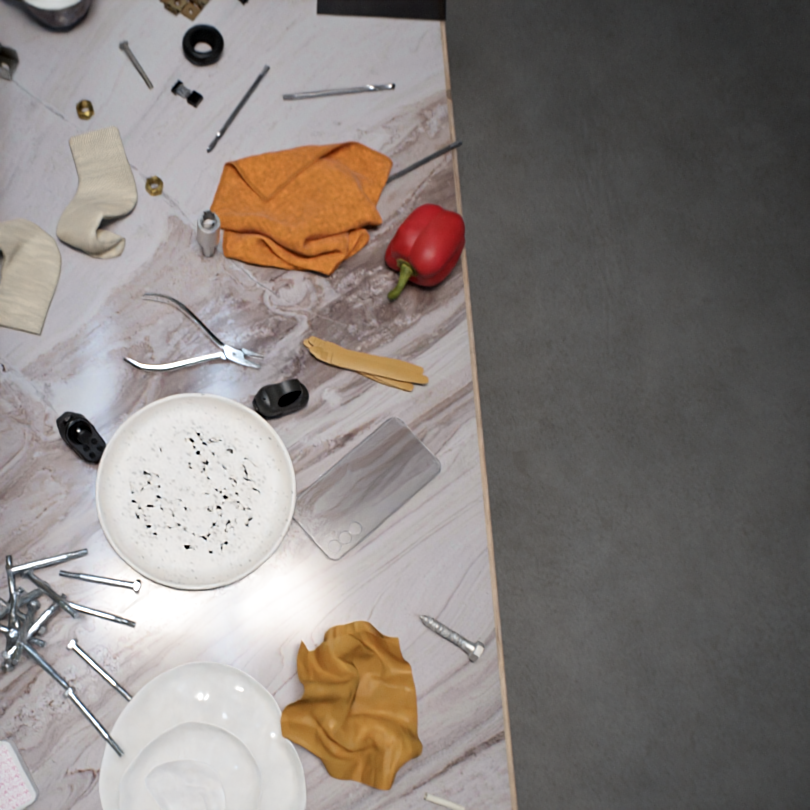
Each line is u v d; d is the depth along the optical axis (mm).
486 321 1889
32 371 911
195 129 971
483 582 869
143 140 968
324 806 823
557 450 1830
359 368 902
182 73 986
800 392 1861
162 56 990
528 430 1838
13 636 811
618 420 1845
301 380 911
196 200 953
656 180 1963
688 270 1918
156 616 859
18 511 880
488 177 1961
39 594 848
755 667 1740
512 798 829
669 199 1953
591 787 1690
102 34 996
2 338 918
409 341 921
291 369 914
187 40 972
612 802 1684
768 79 2020
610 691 1728
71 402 904
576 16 2050
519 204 1947
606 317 1893
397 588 867
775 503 1810
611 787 1690
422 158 966
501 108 1998
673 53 2032
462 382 912
